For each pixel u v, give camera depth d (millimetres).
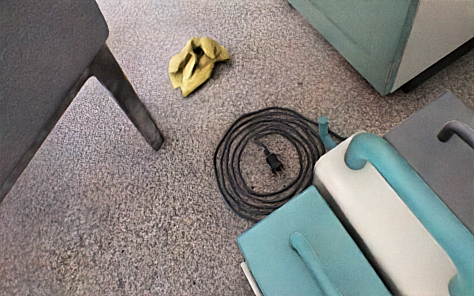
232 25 939
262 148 741
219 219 681
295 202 403
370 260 383
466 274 280
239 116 791
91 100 894
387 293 342
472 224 359
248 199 691
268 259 377
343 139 713
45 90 455
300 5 822
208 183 723
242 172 722
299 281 361
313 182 450
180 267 649
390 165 322
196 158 757
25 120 439
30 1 404
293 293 357
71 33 469
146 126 716
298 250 343
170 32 968
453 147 402
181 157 765
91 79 932
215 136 776
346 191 387
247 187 697
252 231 395
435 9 557
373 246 363
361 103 753
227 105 812
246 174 718
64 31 458
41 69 441
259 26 919
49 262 698
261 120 770
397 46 581
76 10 466
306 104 776
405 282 337
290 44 870
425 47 635
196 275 637
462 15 626
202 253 654
